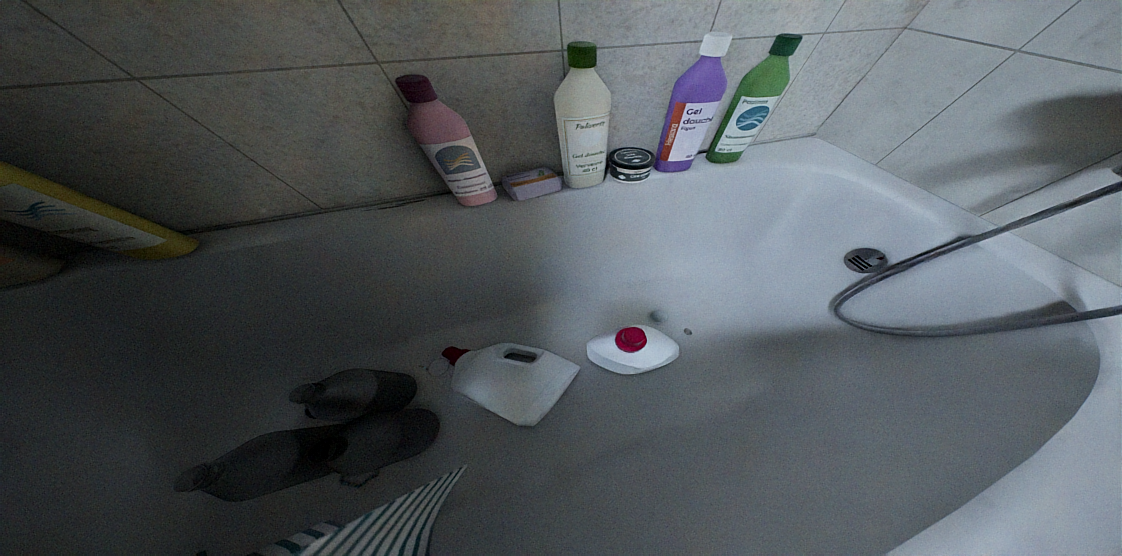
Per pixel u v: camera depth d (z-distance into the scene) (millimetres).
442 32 267
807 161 509
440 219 416
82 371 437
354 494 507
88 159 275
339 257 422
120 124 259
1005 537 195
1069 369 292
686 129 397
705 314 749
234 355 545
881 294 498
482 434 571
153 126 267
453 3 252
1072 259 364
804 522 242
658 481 408
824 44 401
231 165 317
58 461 437
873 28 401
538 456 545
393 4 241
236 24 226
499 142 389
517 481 515
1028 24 329
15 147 252
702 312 753
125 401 494
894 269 460
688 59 362
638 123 430
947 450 269
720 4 316
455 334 702
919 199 441
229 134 290
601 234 581
